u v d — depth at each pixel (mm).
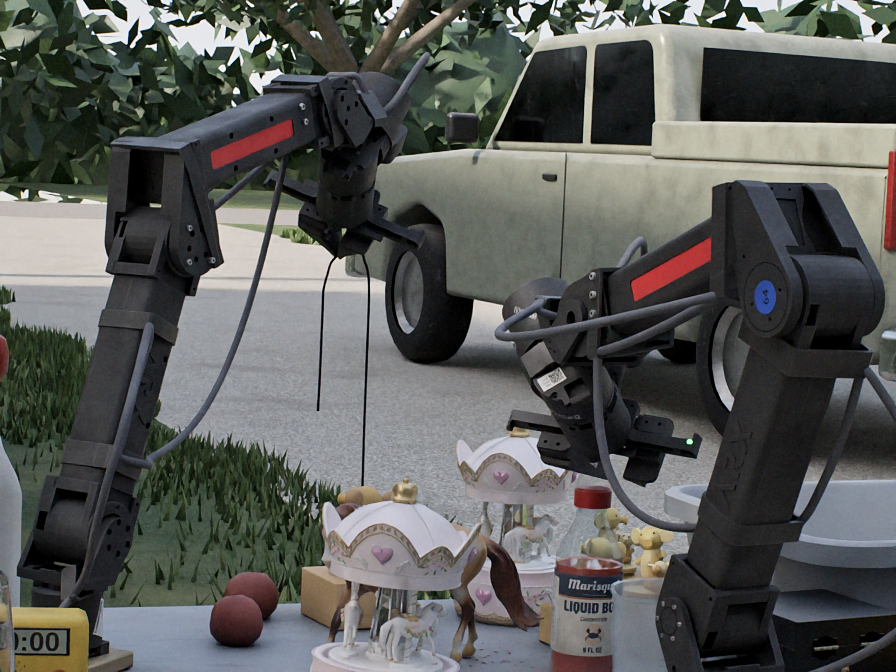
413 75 2089
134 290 1825
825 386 1489
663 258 1590
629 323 1631
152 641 1919
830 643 1733
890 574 1888
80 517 1772
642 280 1615
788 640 1726
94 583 1760
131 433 1806
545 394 1721
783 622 1733
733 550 1521
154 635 1943
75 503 1788
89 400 1812
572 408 1713
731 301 1491
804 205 1528
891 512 2237
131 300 1823
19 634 1661
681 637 1544
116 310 1825
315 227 2166
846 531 2215
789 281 1436
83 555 1768
